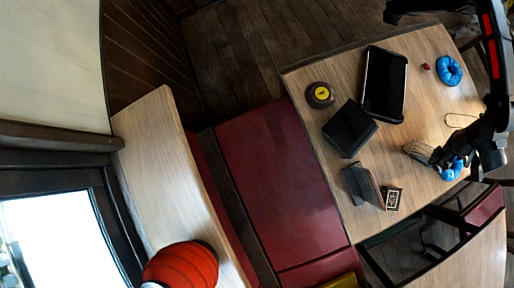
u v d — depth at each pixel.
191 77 1.293
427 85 0.576
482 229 0.514
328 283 0.791
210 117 1.356
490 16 0.200
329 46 1.320
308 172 0.863
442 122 0.564
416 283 0.534
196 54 1.405
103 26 0.477
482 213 0.736
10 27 0.164
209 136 0.916
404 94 0.548
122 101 0.513
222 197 0.894
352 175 0.575
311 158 0.866
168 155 0.411
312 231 0.846
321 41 1.327
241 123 0.902
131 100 0.560
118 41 0.561
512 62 0.201
